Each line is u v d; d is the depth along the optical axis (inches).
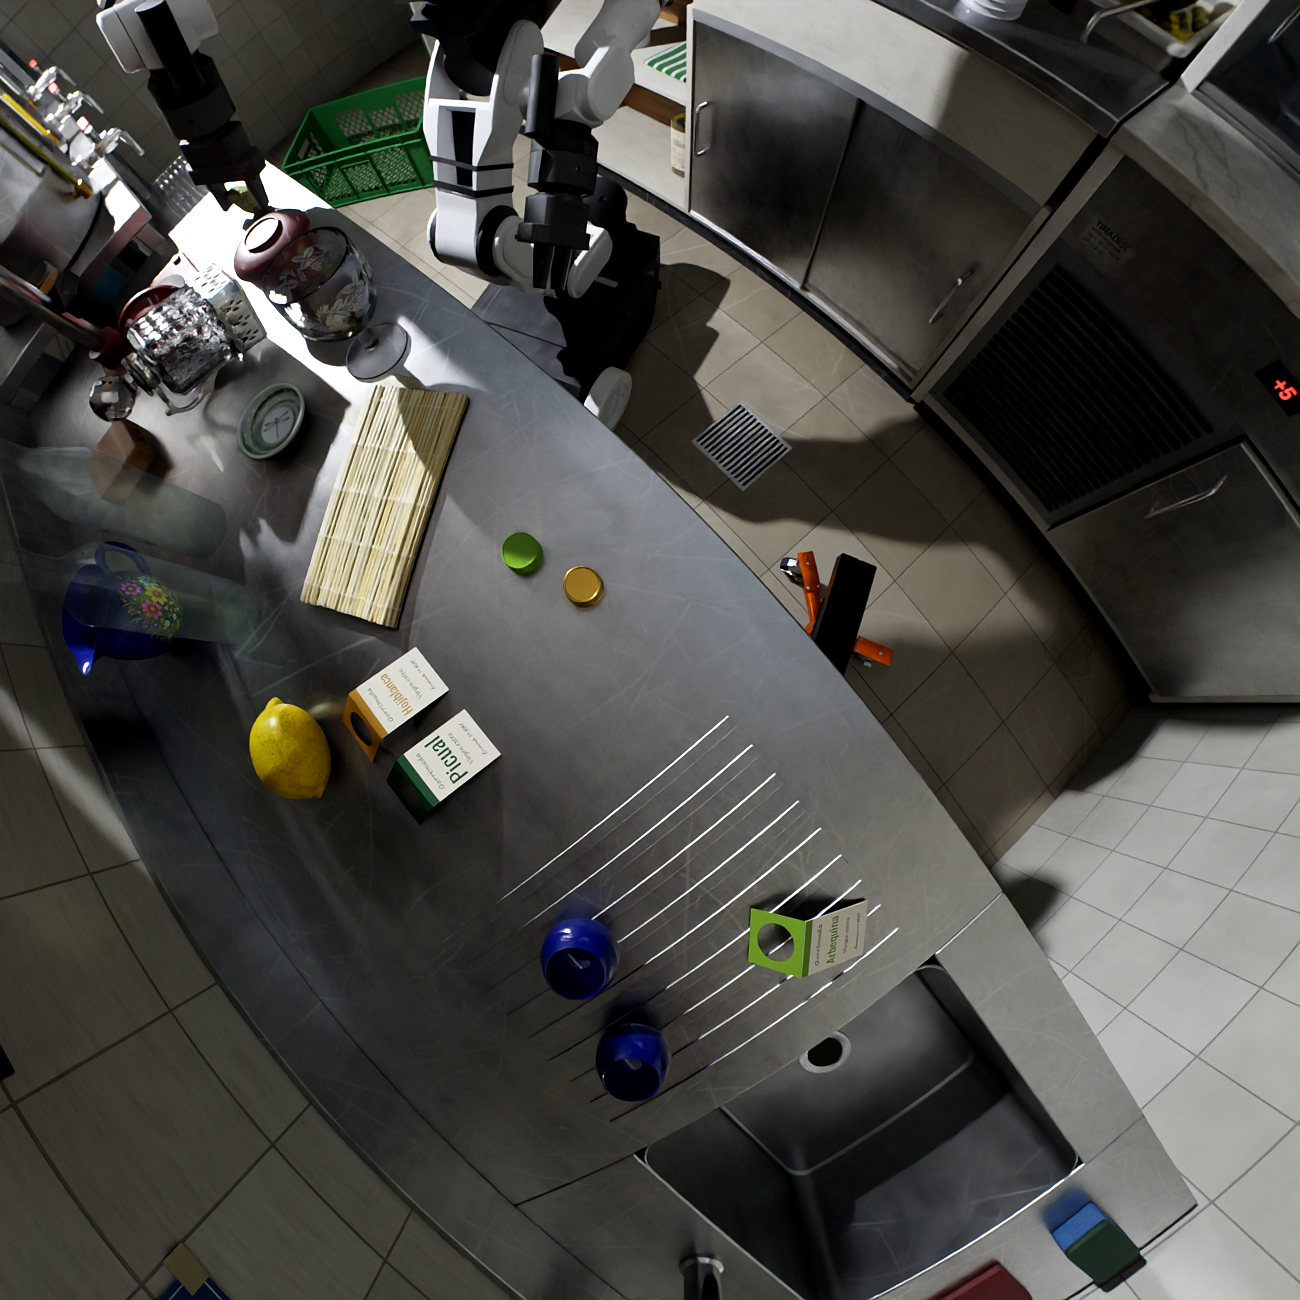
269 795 19.77
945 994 18.64
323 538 19.30
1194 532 24.80
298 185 21.69
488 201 29.62
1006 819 44.52
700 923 16.59
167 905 16.66
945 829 15.17
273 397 20.09
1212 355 17.51
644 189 52.25
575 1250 16.63
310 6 50.03
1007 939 14.42
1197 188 12.73
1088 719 42.93
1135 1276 10.96
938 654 46.81
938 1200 16.19
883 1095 22.47
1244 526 20.92
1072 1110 13.13
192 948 16.33
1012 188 21.01
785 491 50.31
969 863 14.92
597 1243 16.48
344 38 57.55
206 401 21.60
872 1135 22.22
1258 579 21.65
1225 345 16.53
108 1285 6.62
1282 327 13.42
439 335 19.27
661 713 17.14
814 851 16.02
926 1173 17.87
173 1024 13.51
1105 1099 12.84
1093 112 14.02
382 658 19.01
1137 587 32.62
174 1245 8.40
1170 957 21.51
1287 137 10.76
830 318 47.77
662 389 53.00
